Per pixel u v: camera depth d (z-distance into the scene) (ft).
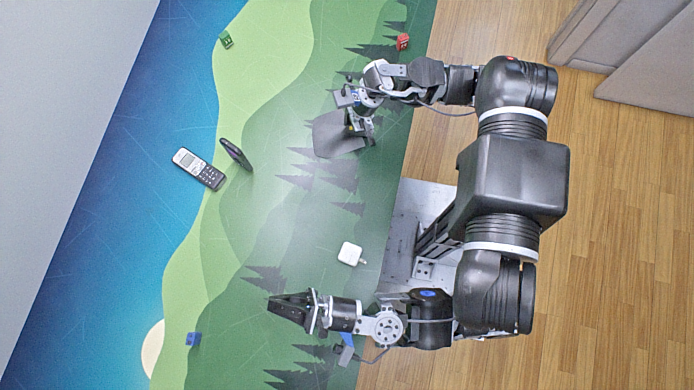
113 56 3.510
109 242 3.358
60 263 3.319
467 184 1.978
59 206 3.285
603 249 5.763
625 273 5.673
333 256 3.304
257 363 3.101
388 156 3.522
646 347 5.421
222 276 3.274
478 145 1.900
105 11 3.306
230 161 3.529
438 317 2.352
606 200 5.946
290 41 3.833
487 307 1.771
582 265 5.709
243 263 3.299
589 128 6.243
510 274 1.777
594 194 5.972
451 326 2.387
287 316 2.230
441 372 5.373
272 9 3.928
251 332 3.160
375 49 3.798
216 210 3.417
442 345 2.387
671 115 6.281
